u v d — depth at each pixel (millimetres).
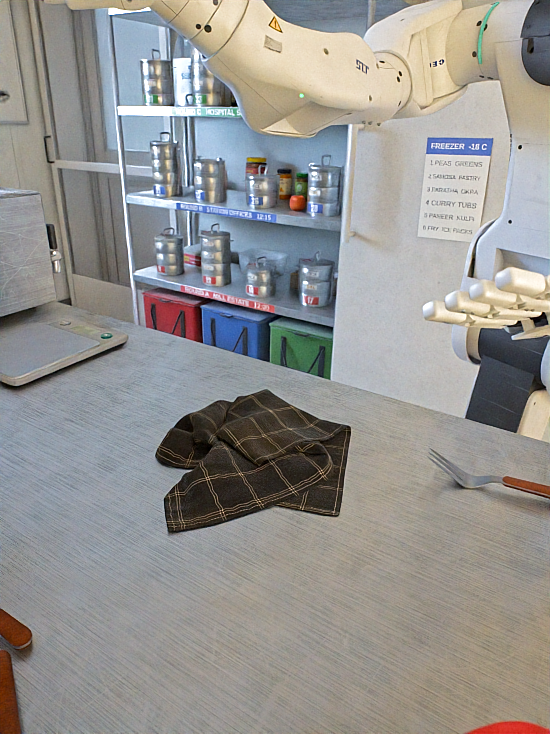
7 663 348
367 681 357
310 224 1938
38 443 605
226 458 552
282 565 448
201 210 2181
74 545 463
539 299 333
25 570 437
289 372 786
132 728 326
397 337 1689
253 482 537
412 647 380
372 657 373
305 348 2177
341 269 1711
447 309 349
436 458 560
